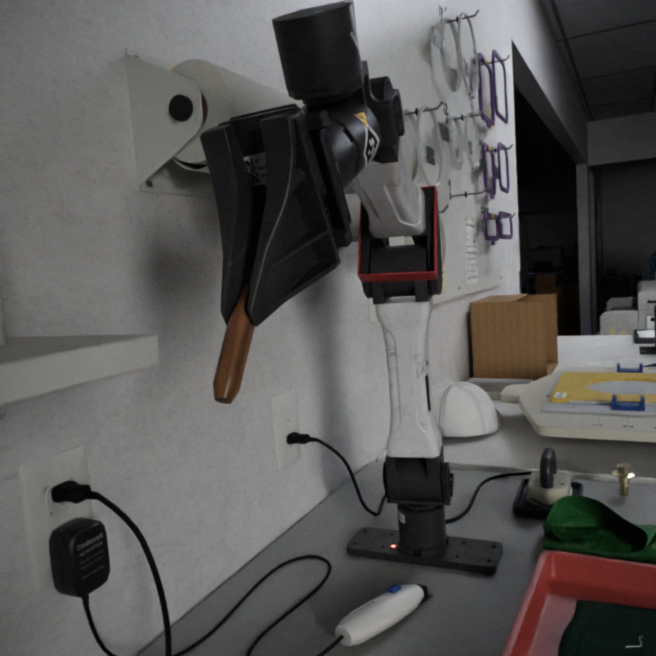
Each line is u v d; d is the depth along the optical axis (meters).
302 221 0.396
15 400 0.267
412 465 0.771
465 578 0.752
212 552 0.772
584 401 1.243
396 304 0.732
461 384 1.375
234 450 0.818
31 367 0.274
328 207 0.413
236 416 0.823
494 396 1.654
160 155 0.649
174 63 0.723
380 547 0.827
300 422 0.979
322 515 0.973
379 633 0.654
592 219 8.263
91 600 0.601
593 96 6.048
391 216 0.671
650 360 2.049
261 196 0.405
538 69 3.551
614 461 1.120
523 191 14.348
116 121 0.640
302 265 0.397
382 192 0.615
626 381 1.421
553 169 11.416
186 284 0.736
